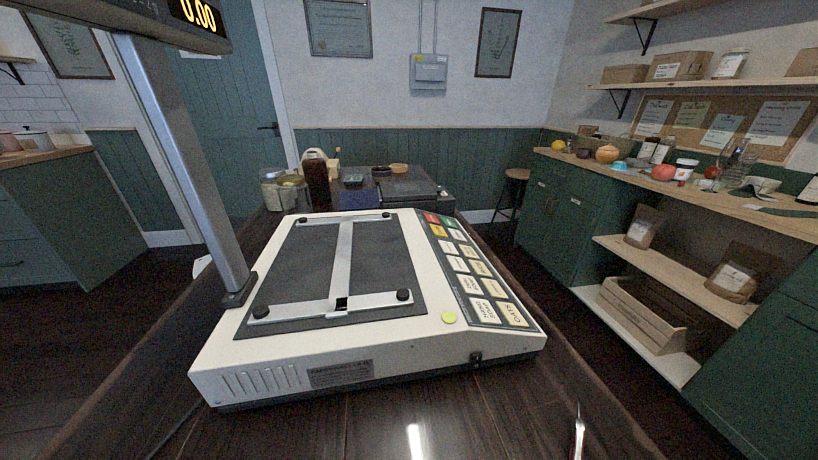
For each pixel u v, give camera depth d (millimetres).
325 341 266
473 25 1934
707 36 1244
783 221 794
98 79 1679
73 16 151
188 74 1836
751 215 852
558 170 1718
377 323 288
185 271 1971
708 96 1251
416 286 341
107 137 1830
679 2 1191
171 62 1787
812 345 758
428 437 274
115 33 183
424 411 296
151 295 1731
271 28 1723
